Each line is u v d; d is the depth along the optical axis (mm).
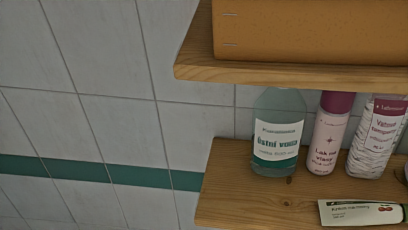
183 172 846
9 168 923
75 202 998
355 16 352
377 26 357
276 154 619
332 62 388
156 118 735
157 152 808
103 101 722
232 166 687
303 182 659
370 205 593
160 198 934
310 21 359
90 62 660
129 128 766
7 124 808
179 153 801
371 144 598
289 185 655
